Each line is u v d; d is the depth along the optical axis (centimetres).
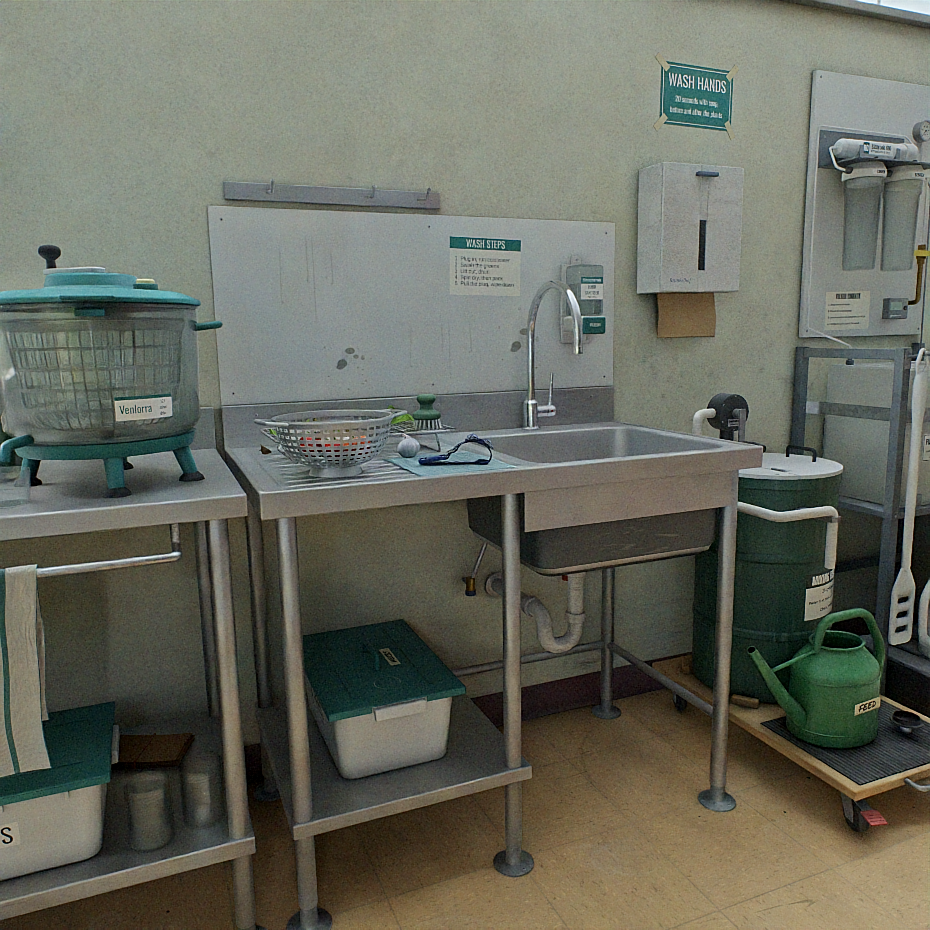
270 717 189.0
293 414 159.3
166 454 178.1
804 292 249.2
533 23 203.0
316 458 145.1
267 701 193.6
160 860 138.1
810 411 254.5
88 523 122.7
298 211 187.0
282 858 173.7
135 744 174.9
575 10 206.9
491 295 209.5
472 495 147.9
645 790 196.7
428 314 203.4
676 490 168.4
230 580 136.6
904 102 253.3
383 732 161.6
